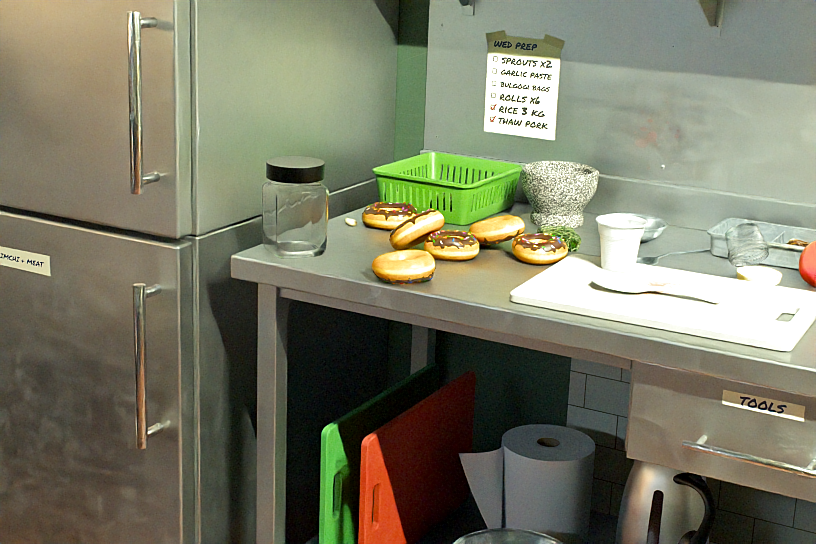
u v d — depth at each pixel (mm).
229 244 2431
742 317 2028
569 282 2174
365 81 2759
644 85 2614
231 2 2317
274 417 2400
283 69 2490
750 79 2511
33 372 2543
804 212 2500
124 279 2378
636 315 2018
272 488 2439
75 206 2395
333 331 2813
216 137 2343
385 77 2829
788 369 1879
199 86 2277
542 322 2050
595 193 2694
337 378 2862
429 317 2147
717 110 2555
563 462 2577
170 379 2379
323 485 2470
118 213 2350
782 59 2475
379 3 2757
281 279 2273
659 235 2494
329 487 2478
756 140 2532
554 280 2182
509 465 2625
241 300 2494
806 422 1907
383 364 3037
